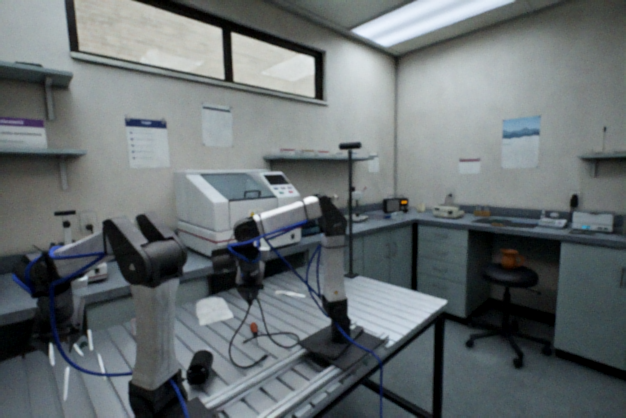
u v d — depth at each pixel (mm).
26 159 1450
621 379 1934
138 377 553
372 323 1136
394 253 2611
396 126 3525
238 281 874
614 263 1851
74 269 585
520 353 2063
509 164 2733
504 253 2225
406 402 1497
